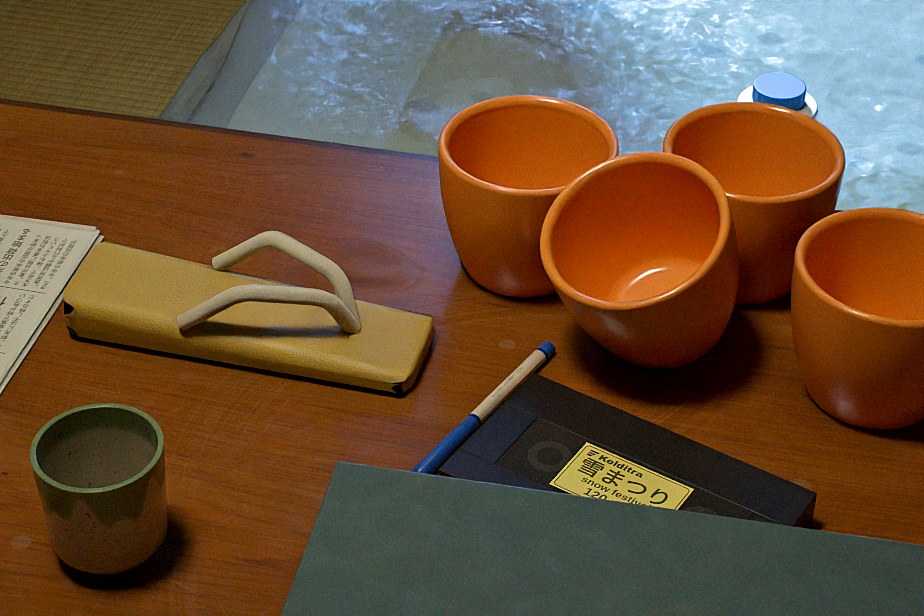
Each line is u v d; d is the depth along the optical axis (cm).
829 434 114.4
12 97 221.0
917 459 112.7
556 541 86.8
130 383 117.5
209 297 120.0
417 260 128.2
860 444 113.7
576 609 83.4
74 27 234.4
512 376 117.0
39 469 99.5
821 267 116.8
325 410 115.6
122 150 138.6
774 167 127.8
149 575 104.4
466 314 123.5
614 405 116.3
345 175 136.3
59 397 116.3
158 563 105.1
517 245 120.1
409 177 136.2
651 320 111.0
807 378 115.0
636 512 88.4
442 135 122.3
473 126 125.7
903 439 114.1
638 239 121.4
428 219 132.0
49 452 102.8
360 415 115.3
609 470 107.8
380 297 124.8
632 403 116.5
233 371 118.5
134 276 121.0
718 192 112.7
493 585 84.5
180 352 118.9
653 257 122.3
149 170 136.6
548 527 87.5
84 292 119.4
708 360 119.9
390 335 118.7
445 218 132.2
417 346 118.1
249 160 137.8
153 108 219.4
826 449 113.3
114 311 118.7
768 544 86.8
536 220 118.6
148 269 121.7
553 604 83.6
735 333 122.2
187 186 135.0
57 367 118.6
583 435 110.2
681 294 109.8
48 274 125.7
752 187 129.0
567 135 126.8
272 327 118.3
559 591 84.3
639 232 121.1
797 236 119.5
